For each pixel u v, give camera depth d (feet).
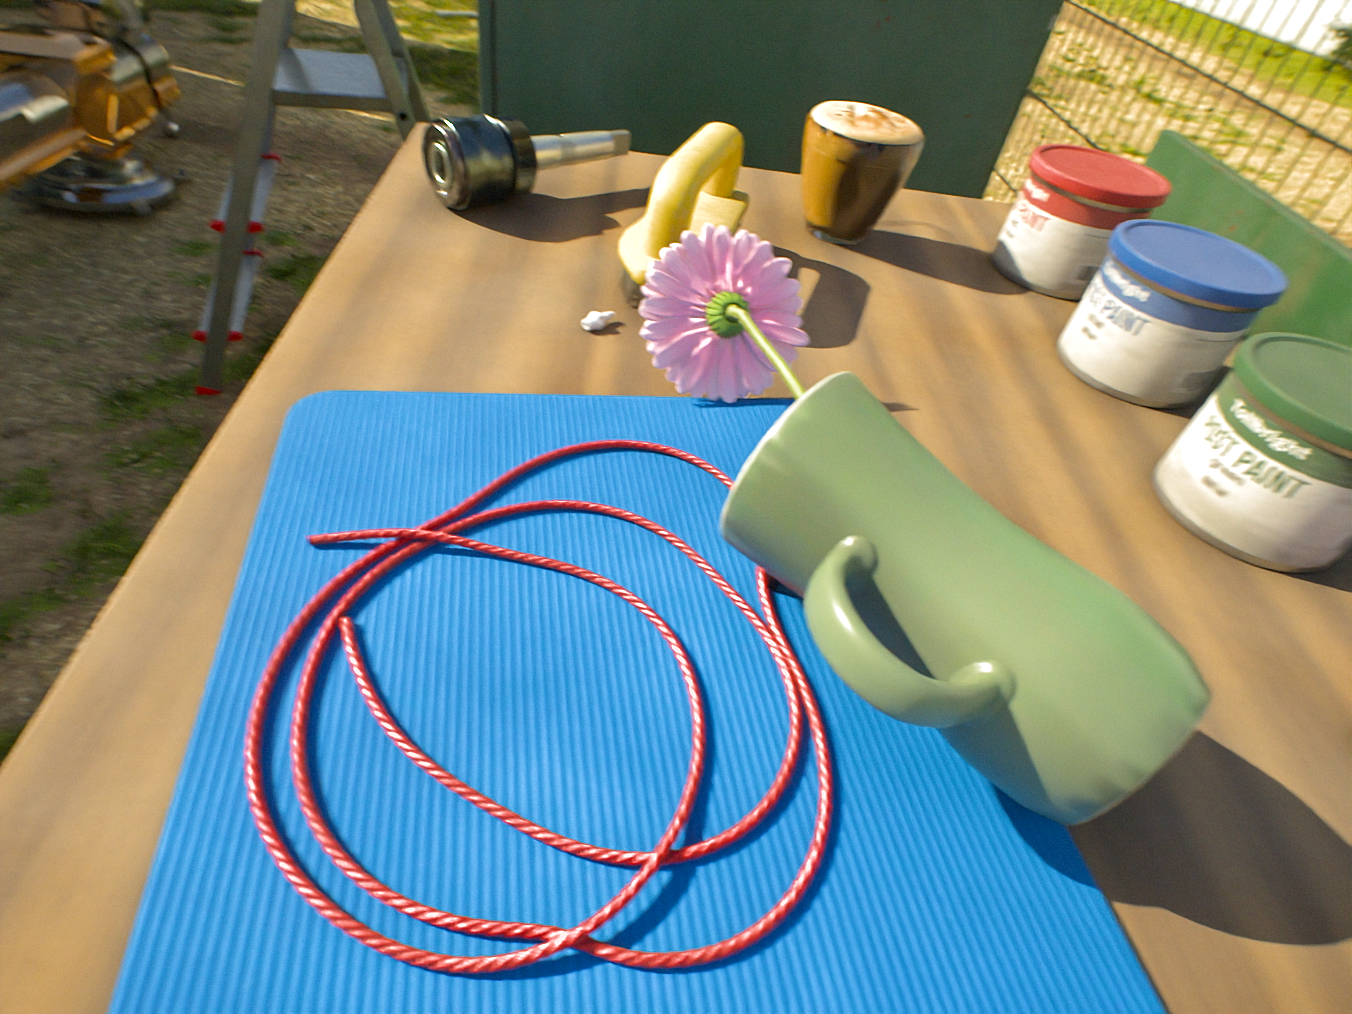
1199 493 1.283
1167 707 0.713
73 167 7.143
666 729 0.884
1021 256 1.916
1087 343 1.608
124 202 7.195
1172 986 0.771
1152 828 0.895
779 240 1.942
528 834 0.772
